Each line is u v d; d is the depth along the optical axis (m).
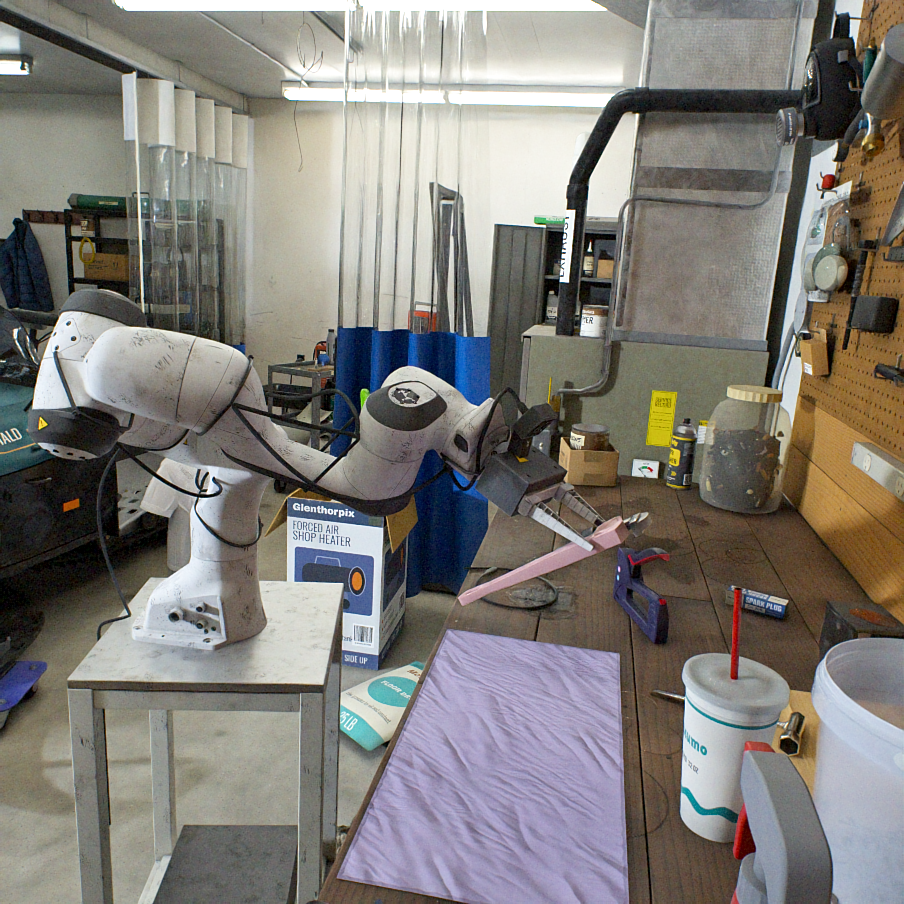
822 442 1.735
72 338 0.918
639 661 1.093
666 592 1.339
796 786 0.399
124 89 4.720
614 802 0.794
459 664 1.052
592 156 2.265
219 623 1.274
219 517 1.243
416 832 0.735
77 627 3.033
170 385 0.863
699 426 2.374
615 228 5.363
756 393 1.780
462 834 0.736
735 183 2.221
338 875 0.678
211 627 1.277
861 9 1.855
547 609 1.243
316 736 1.197
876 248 1.499
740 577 1.428
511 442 0.973
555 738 0.897
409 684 2.609
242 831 1.578
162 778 1.590
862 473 1.465
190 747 2.341
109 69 5.451
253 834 1.572
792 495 1.938
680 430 1.981
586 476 1.977
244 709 1.180
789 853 0.368
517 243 5.398
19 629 2.758
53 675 2.686
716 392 2.342
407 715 0.928
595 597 1.301
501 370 5.608
